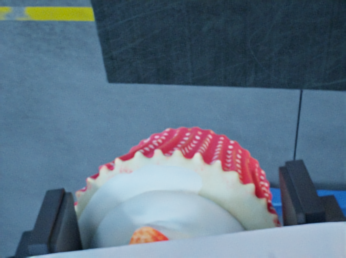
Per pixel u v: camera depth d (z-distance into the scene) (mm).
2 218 3052
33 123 2491
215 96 2292
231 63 735
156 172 237
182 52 728
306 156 2503
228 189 236
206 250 161
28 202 2923
